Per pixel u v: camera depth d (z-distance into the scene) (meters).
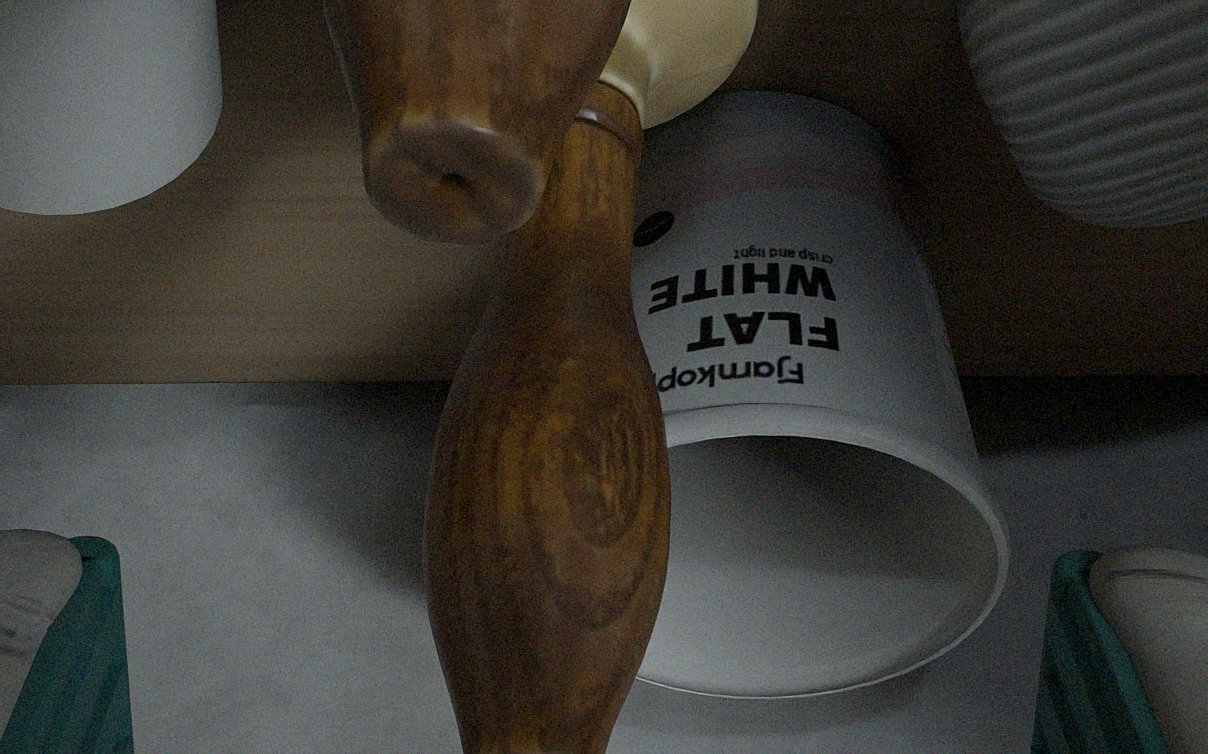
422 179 0.171
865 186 0.375
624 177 0.281
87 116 0.333
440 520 0.249
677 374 0.343
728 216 0.364
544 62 0.173
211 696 0.422
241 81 0.388
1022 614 0.425
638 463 0.251
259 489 0.449
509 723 0.235
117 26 0.323
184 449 0.456
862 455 0.399
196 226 0.415
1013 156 0.332
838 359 0.343
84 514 0.447
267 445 0.455
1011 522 0.437
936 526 0.380
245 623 0.431
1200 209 0.337
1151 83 0.315
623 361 0.259
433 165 0.170
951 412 0.353
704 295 0.353
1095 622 0.146
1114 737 0.138
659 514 0.252
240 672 0.425
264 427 0.458
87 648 0.145
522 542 0.242
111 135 0.337
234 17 0.377
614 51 0.290
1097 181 0.328
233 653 0.427
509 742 0.234
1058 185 0.331
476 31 0.171
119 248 0.420
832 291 0.353
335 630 0.429
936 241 0.413
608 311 0.265
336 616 0.431
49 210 0.345
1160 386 0.454
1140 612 0.145
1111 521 0.436
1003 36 0.319
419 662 0.424
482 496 0.246
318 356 0.441
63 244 0.419
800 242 0.359
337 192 0.407
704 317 0.349
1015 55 0.319
